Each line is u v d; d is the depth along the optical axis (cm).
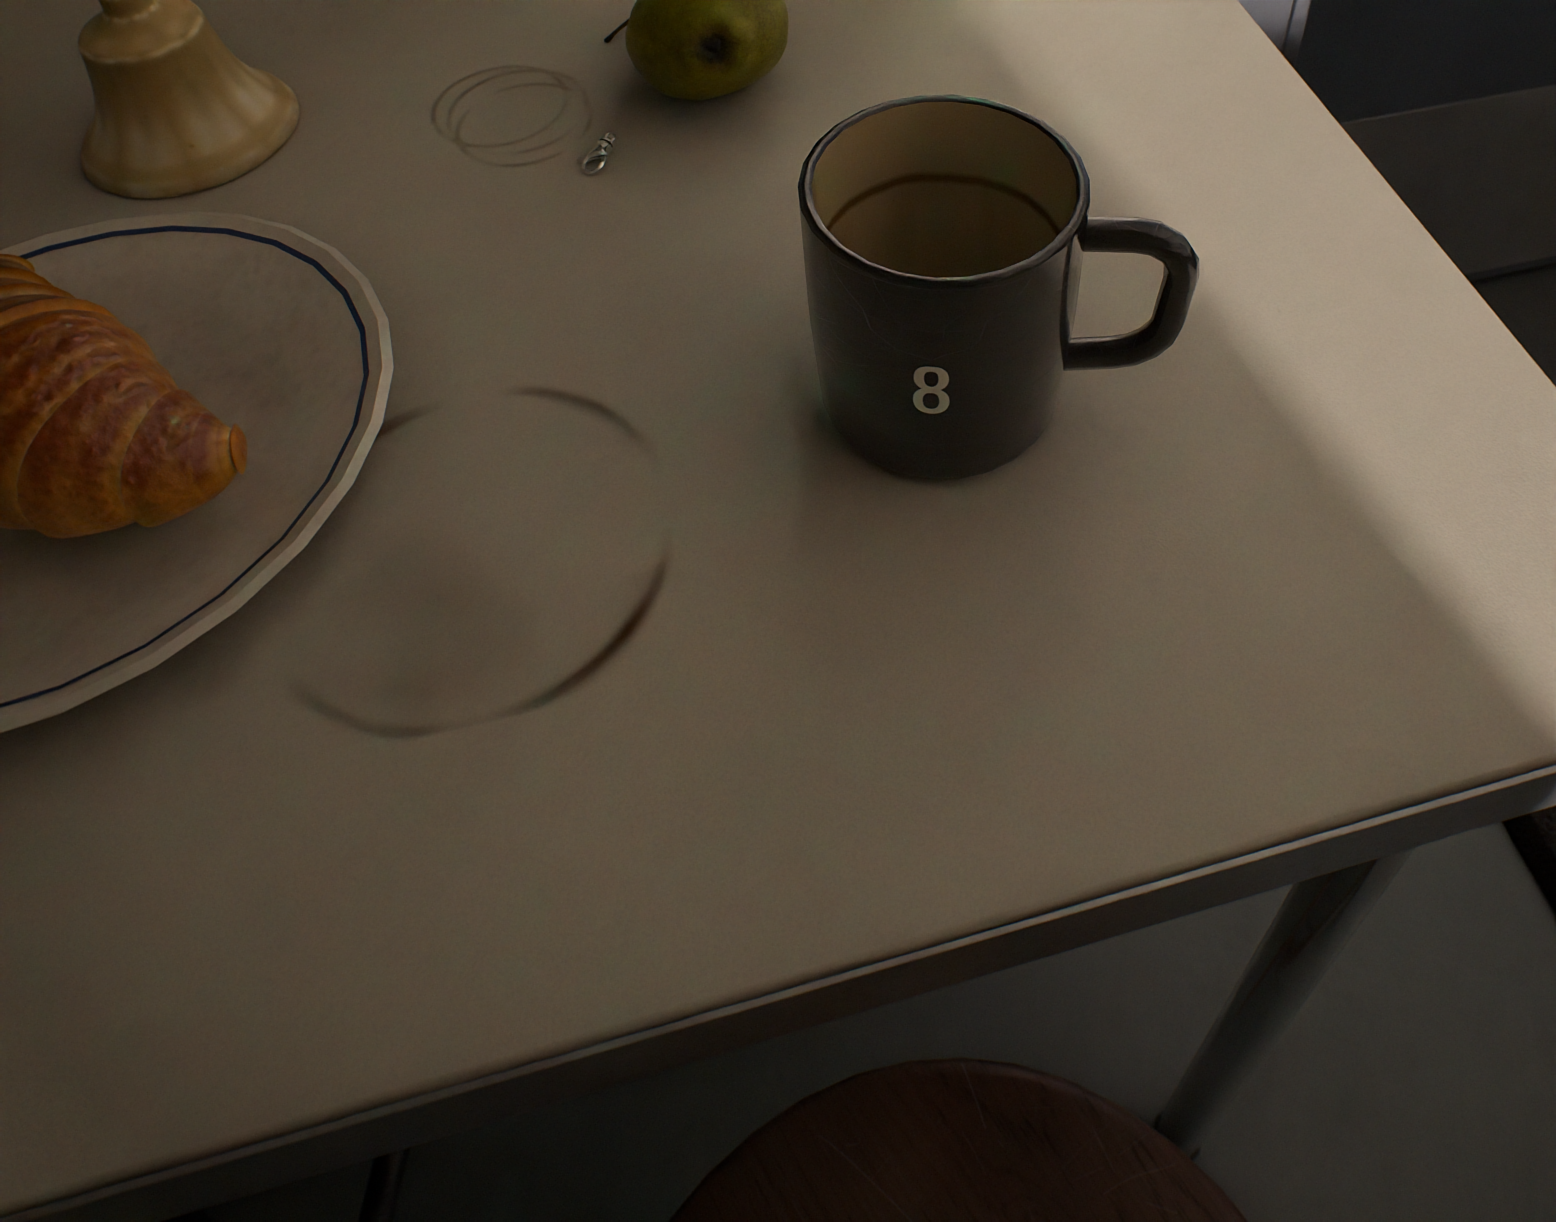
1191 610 35.4
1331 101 119.1
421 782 32.0
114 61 46.3
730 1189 49.2
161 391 36.0
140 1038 27.9
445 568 36.5
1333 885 50.9
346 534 37.4
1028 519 37.6
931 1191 49.2
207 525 37.1
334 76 54.2
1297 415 40.5
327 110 52.4
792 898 30.0
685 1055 29.3
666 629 35.1
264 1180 27.6
